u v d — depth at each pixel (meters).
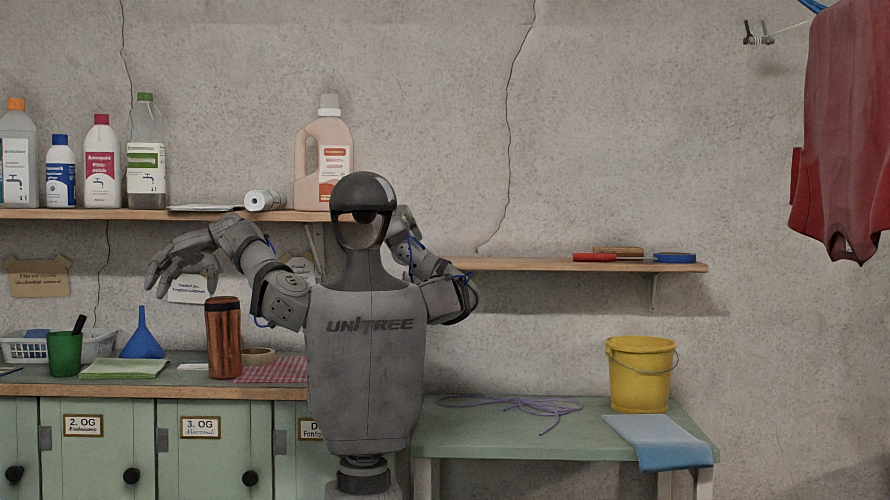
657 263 2.019
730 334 2.196
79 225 2.191
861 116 1.307
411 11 1.887
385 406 1.516
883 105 1.261
